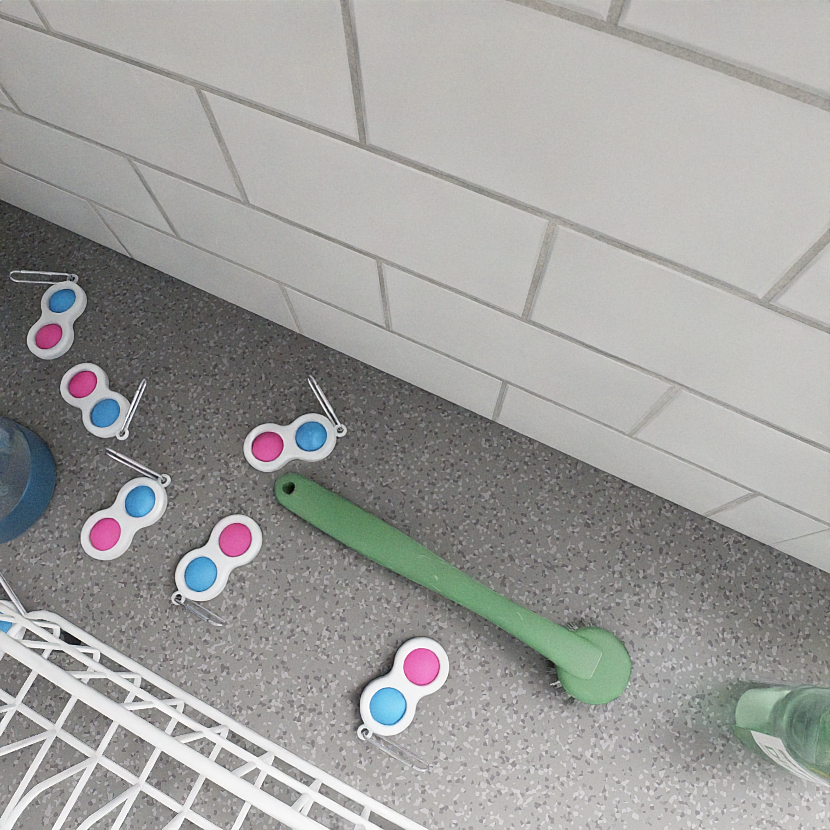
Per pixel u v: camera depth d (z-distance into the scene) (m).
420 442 0.429
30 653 0.271
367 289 0.339
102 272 0.479
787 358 0.227
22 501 0.386
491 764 0.363
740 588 0.392
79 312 0.464
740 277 0.202
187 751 0.257
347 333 0.411
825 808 0.350
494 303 0.291
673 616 0.388
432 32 0.173
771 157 0.158
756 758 0.360
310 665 0.383
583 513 0.410
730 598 0.390
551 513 0.411
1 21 0.266
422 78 0.190
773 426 0.272
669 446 0.338
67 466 0.428
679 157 0.172
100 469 0.427
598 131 0.177
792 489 0.315
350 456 0.426
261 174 0.283
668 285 0.222
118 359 0.454
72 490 0.422
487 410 0.418
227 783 0.252
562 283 0.252
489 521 0.410
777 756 0.315
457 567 0.401
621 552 0.401
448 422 0.433
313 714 0.374
